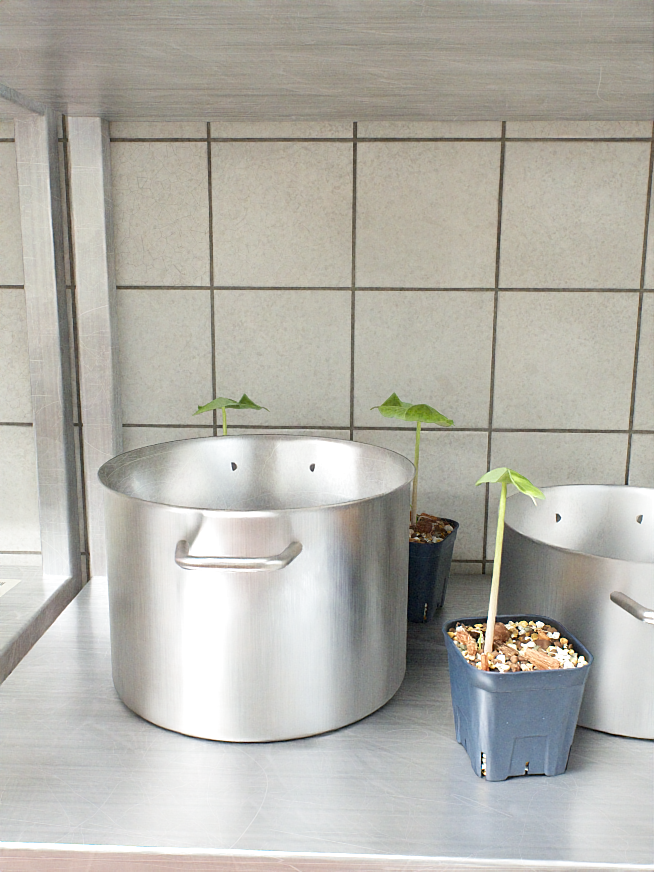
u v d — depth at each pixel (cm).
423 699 69.0
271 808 55.2
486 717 56.6
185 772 59.0
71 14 49.6
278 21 50.9
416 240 90.4
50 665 74.4
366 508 61.9
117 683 68.1
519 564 67.6
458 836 52.6
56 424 92.1
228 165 89.7
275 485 84.0
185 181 90.2
